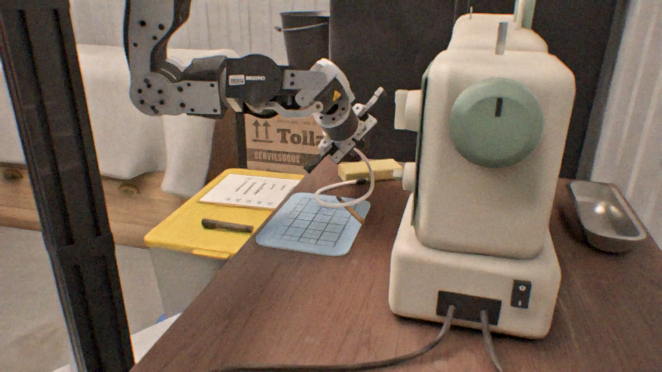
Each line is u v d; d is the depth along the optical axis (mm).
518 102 370
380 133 1158
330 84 639
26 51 484
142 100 633
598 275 599
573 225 722
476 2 1002
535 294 456
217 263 1481
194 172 1789
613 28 1034
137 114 1776
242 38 2142
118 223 2080
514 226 439
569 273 602
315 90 627
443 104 417
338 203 779
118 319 630
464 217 449
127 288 1864
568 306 541
